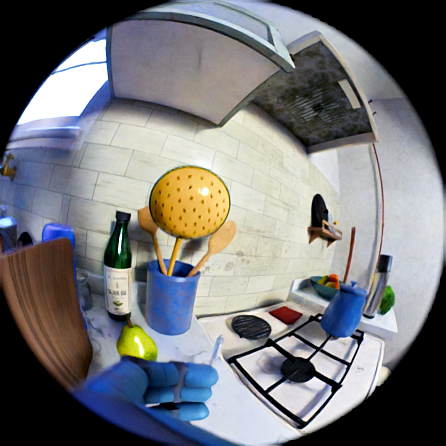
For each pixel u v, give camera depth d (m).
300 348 0.248
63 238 0.083
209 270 0.414
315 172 0.677
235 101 0.266
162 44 0.090
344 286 0.288
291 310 0.470
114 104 0.233
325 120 0.362
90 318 0.164
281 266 0.568
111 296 0.199
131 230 0.310
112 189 0.279
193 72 0.181
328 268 0.884
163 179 0.143
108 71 0.115
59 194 0.199
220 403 0.083
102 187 0.265
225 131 0.404
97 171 0.253
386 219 0.514
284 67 0.130
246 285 0.485
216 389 0.112
